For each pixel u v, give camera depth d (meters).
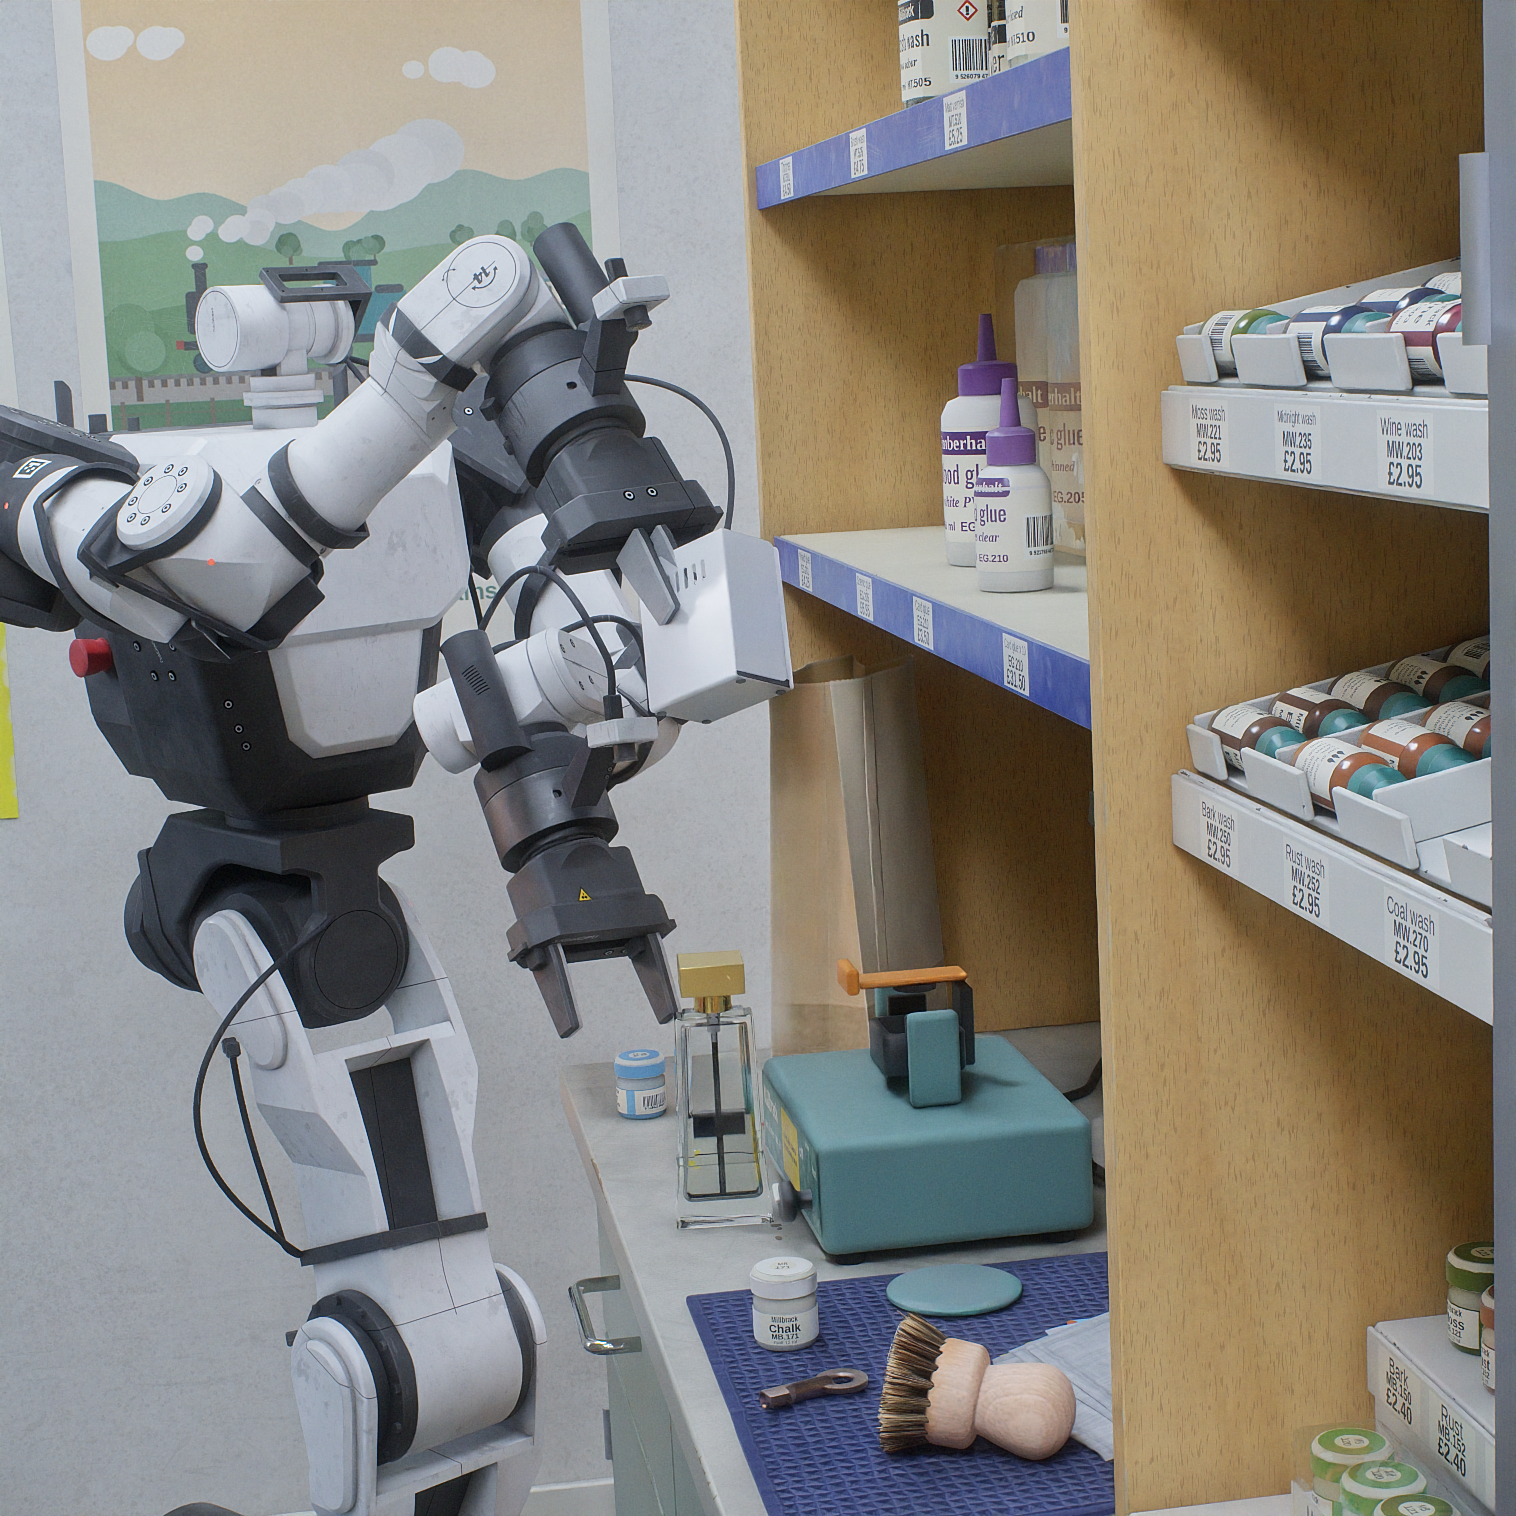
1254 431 1.025
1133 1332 1.195
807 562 1.852
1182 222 1.125
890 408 1.979
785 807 1.849
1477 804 0.959
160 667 2.175
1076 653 1.227
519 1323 2.242
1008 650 1.328
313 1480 2.218
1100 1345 1.385
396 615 2.189
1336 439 0.944
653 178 3.031
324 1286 2.252
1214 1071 1.183
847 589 1.719
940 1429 1.274
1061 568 1.624
